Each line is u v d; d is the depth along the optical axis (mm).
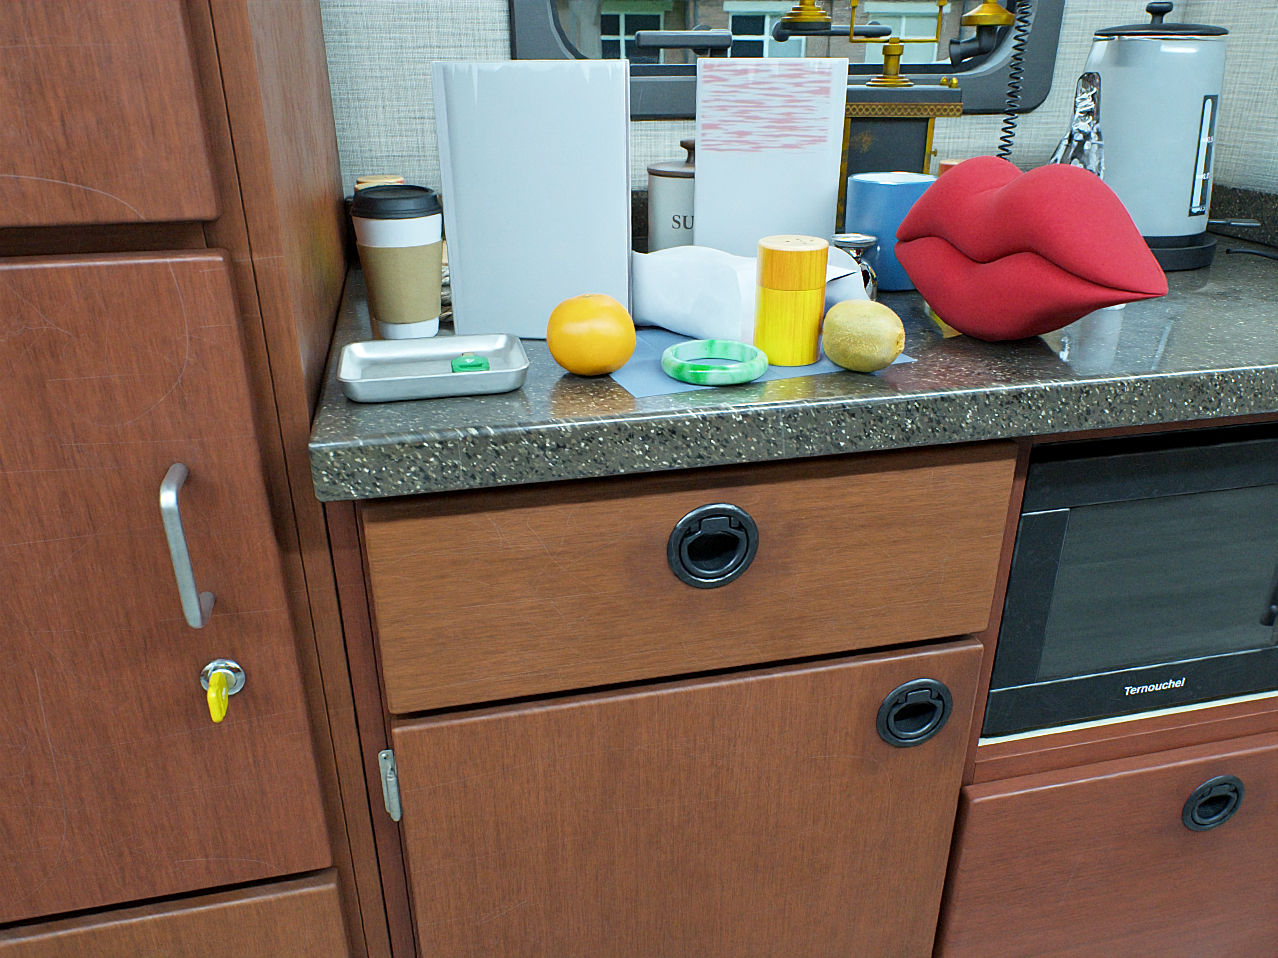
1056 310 647
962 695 760
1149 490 764
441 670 642
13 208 478
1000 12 915
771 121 873
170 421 537
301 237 620
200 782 634
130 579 568
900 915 849
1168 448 754
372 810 700
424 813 686
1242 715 880
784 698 719
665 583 654
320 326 682
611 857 743
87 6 452
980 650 745
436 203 691
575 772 702
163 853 649
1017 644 798
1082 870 882
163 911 673
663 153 1101
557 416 573
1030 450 705
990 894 866
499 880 727
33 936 655
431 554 606
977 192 683
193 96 478
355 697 659
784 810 766
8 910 640
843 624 704
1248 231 1091
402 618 619
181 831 646
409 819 685
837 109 866
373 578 604
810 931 831
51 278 495
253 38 495
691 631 675
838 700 732
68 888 643
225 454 551
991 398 626
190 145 485
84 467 536
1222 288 877
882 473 659
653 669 681
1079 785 834
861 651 736
